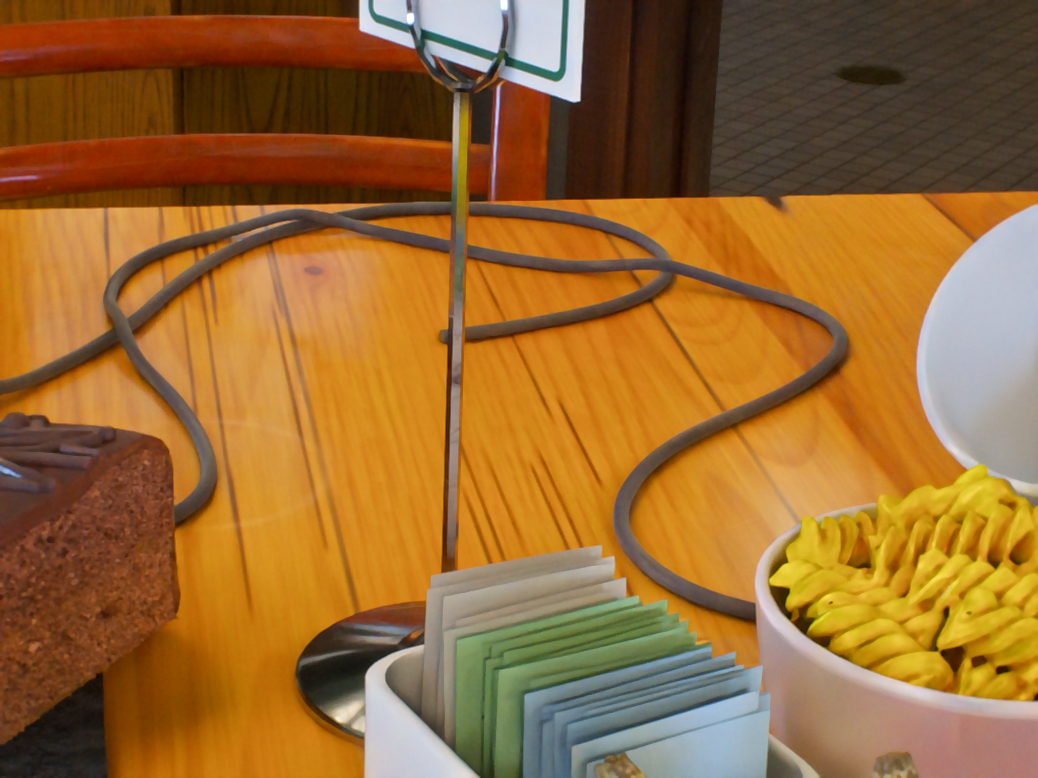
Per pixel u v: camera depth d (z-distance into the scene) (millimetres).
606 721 402
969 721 458
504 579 452
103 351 749
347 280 823
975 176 3650
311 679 545
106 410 703
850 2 4832
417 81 2590
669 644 433
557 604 449
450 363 522
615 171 2577
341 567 609
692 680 415
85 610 530
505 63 484
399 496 653
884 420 720
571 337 778
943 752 464
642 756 400
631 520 644
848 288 836
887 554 496
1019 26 4680
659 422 711
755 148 3751
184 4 2205
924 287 840
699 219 907
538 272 839
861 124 3917
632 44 2522
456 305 516
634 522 642
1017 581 482
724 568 618
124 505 538
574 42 465
